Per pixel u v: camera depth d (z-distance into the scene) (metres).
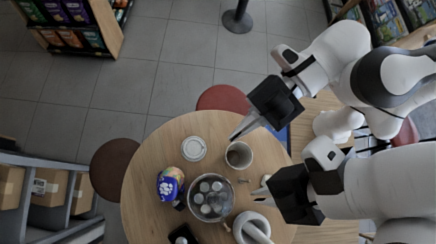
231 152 0.705
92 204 1.417
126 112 1.795
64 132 1.666
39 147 1.592
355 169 0.229
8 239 0.647
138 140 1.732
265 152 0.727
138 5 2.195
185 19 2.199
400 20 1.548
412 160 0.170
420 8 1.380
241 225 0.562
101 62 1.919
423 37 1.203
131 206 0.618
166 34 2.106
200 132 0.721
